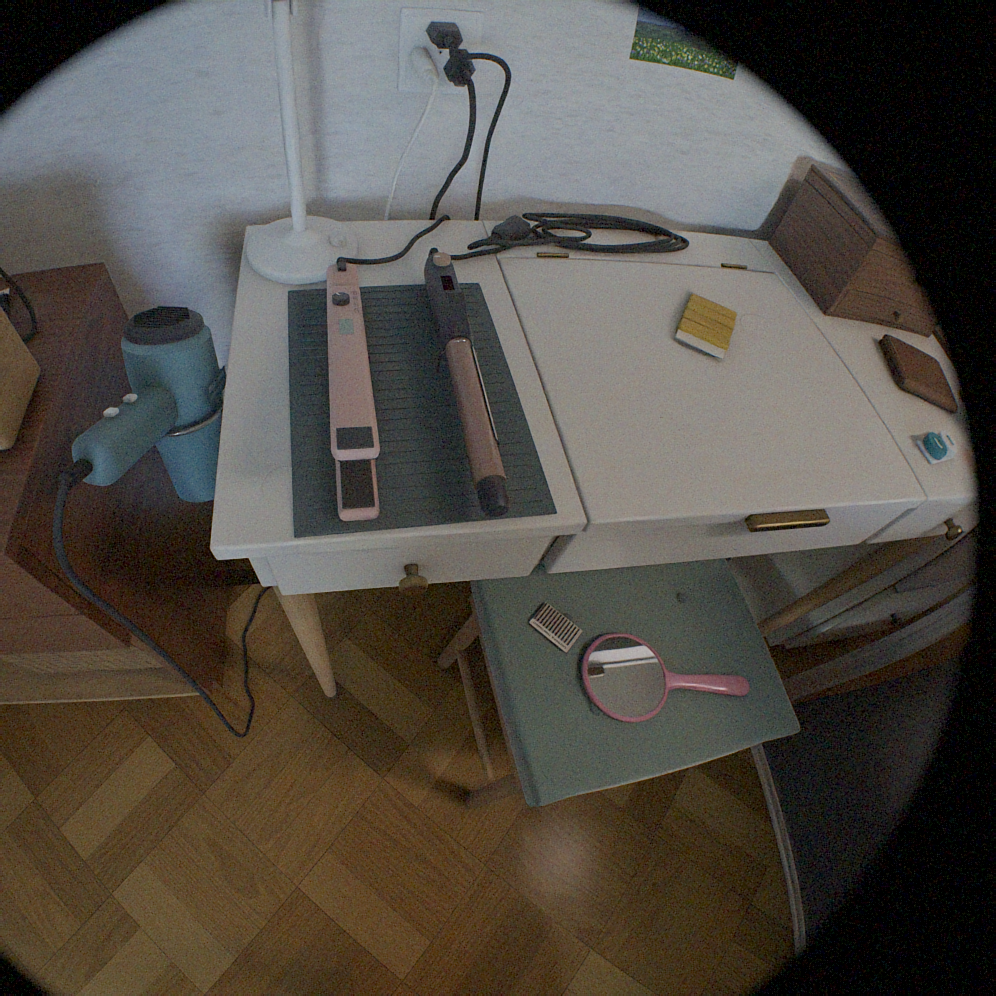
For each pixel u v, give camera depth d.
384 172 0.584
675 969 0.815
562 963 0.826
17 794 0.911
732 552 0.504
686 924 0.856
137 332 0.434
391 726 1.026
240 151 0.541
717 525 0.442
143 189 0.560
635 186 0.618
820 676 0.706
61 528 0.348
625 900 0.880
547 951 0.836
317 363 0.468
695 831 0.942
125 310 0.704
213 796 0.943
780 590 1.043
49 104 0.447
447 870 0.901
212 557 1.038
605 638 0.645
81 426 0.538
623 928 0.855
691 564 0.717
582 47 0.468
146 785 0.943
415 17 0.432
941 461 0.463
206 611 0.970
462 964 0.823
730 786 0.986
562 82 0.503
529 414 0.453
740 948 0.828
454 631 1.131
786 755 0.804
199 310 0.724
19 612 0.501
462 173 0.593
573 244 0.583
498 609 0.670
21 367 0.448
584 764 0.579
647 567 0.712
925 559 0.699
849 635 1.050
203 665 0.924
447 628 1.134
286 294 0.522
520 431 0.439
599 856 0.919
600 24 0.443
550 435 0.442
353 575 0.452
